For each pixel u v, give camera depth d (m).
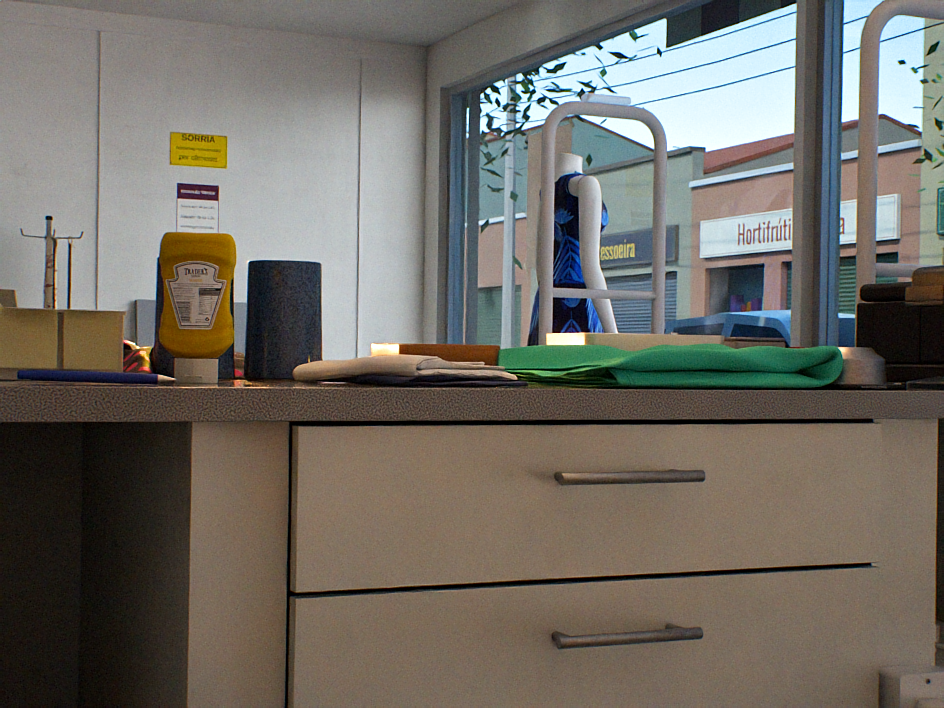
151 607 1.457
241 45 7.256
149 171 7.089
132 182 7.056
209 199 7.206
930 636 1.662
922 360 1.945
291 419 1.325
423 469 1.390
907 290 1.802
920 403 1.616
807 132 4.779
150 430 1.473
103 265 7.004
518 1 6.659
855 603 1.597
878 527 1.609
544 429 1.442
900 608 1.645
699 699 1.517
